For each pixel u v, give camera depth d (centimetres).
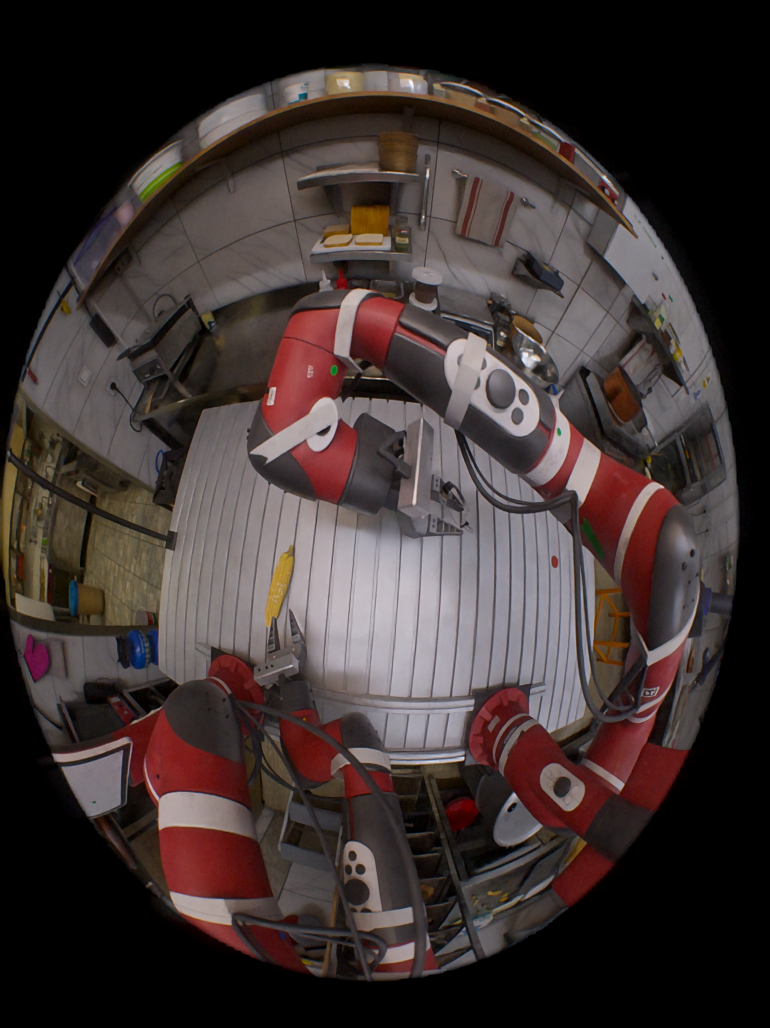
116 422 68.8
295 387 18.9
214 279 66.1
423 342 16.7
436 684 50.0
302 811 84.2
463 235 48.9
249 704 22.5
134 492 162.0
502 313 66.4
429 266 68.7
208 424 69.9
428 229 53.5
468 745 42.2
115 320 41.5
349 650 52.7
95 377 43.4
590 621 49.8
